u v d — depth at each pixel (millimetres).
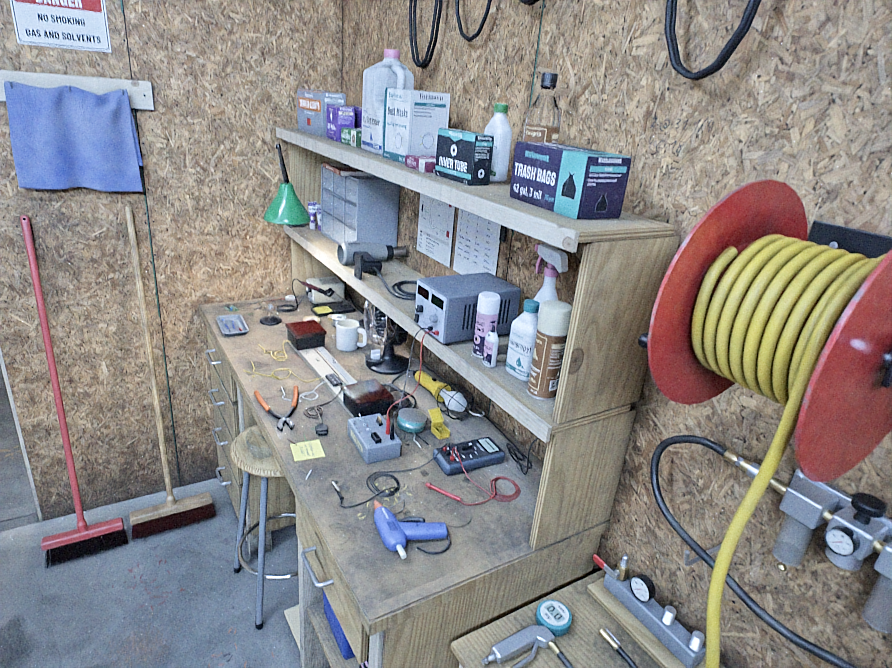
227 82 2112
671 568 1210
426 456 1509
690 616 1185
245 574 2216
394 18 1886
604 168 1006
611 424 1196
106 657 1861
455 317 1363
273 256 2453
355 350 2064
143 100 1983
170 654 1889
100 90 1910
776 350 671
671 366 777
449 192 1228
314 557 1352
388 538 1179
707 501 1111
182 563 2238
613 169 1017
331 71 2287
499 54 1457
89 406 2295
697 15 992
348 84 2268
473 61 1554
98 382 2278
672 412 1153
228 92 2126
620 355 1120
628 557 1314
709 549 1123
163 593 2104
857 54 800
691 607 1180
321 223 2282
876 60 782
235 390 2030
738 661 1101
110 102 1896
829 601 938
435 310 1381
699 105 1012
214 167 2199
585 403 1121
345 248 1873
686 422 1127
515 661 1095
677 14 1024
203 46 2030
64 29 1817
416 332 1494
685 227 1070
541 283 1441
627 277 1041
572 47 1245
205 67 2057
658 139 1093
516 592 1265
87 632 1936
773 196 749
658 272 1082
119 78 1940
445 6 1630
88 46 1864
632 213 1169
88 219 2049
